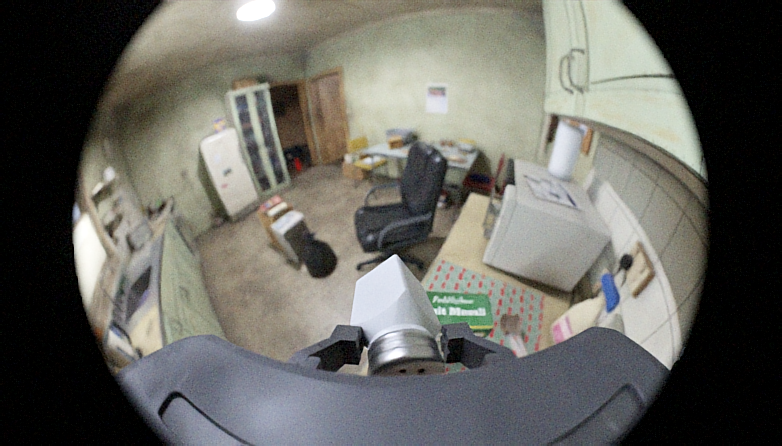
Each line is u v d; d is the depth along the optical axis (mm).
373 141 3172
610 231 354
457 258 637
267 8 644
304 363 59
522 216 436
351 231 2204
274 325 1236
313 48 2499
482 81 1748
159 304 387
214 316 1068
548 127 1227
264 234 2220
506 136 1983
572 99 249
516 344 335
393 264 141
